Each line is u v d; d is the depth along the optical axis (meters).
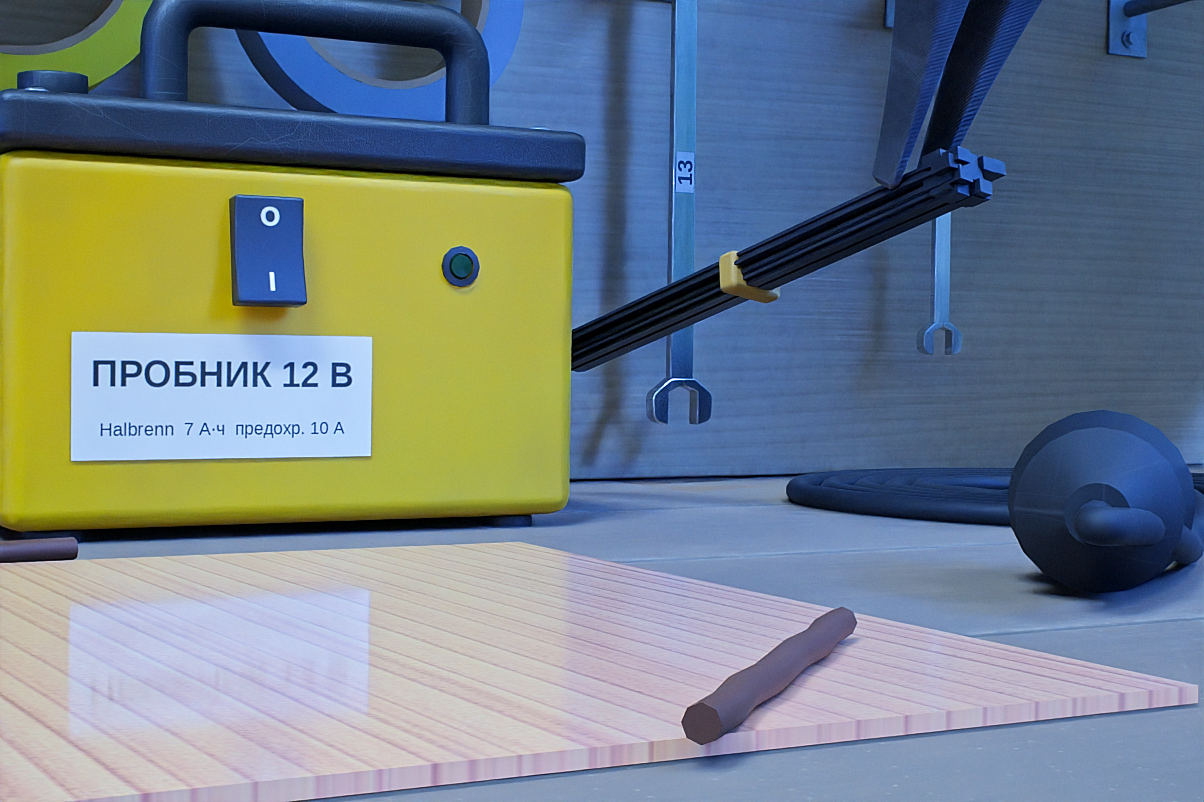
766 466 0.825
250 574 0.426
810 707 0.277
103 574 0.422
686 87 0.765
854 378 0.847
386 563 0.451
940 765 0.256
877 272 0.851
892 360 0.857
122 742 0.246
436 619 0.360
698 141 0.803
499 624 0.355
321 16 0.579
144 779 0.225
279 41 0.669
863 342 0.848
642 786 0.241
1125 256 0.924
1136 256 0.927
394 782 0.234
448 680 0.295
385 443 0.552
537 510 0.579
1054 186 0.900
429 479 0.559
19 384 0.501
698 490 0.746
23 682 0.288
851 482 0.730
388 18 0.589
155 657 0.312
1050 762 0.259
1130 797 0.239
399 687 0.288
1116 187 0.919
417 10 0.594
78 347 0.507
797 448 0.833
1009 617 0.400
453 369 0.561
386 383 0.551
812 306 0.834
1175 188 0.939
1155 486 0.418
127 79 0.685
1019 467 0.454
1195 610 0.415
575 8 0.773
